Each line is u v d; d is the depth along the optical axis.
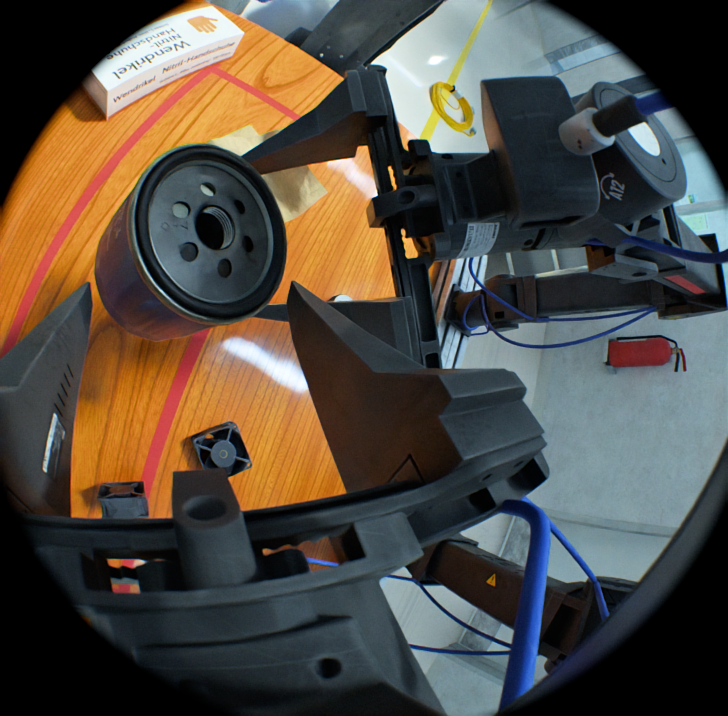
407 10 0.805
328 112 0.135
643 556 1.186
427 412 0.073
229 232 0.136
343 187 0.524
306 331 0.114
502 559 0.298
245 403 0.424
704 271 0.198
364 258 0.541
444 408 0.068
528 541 1.837
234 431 0.390
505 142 0.076
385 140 0.152
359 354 0.092
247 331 0.430
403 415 0.080
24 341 0.055
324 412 0.112
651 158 0.088
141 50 0.254
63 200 0.277
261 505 0.424
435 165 0.141
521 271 1.827
